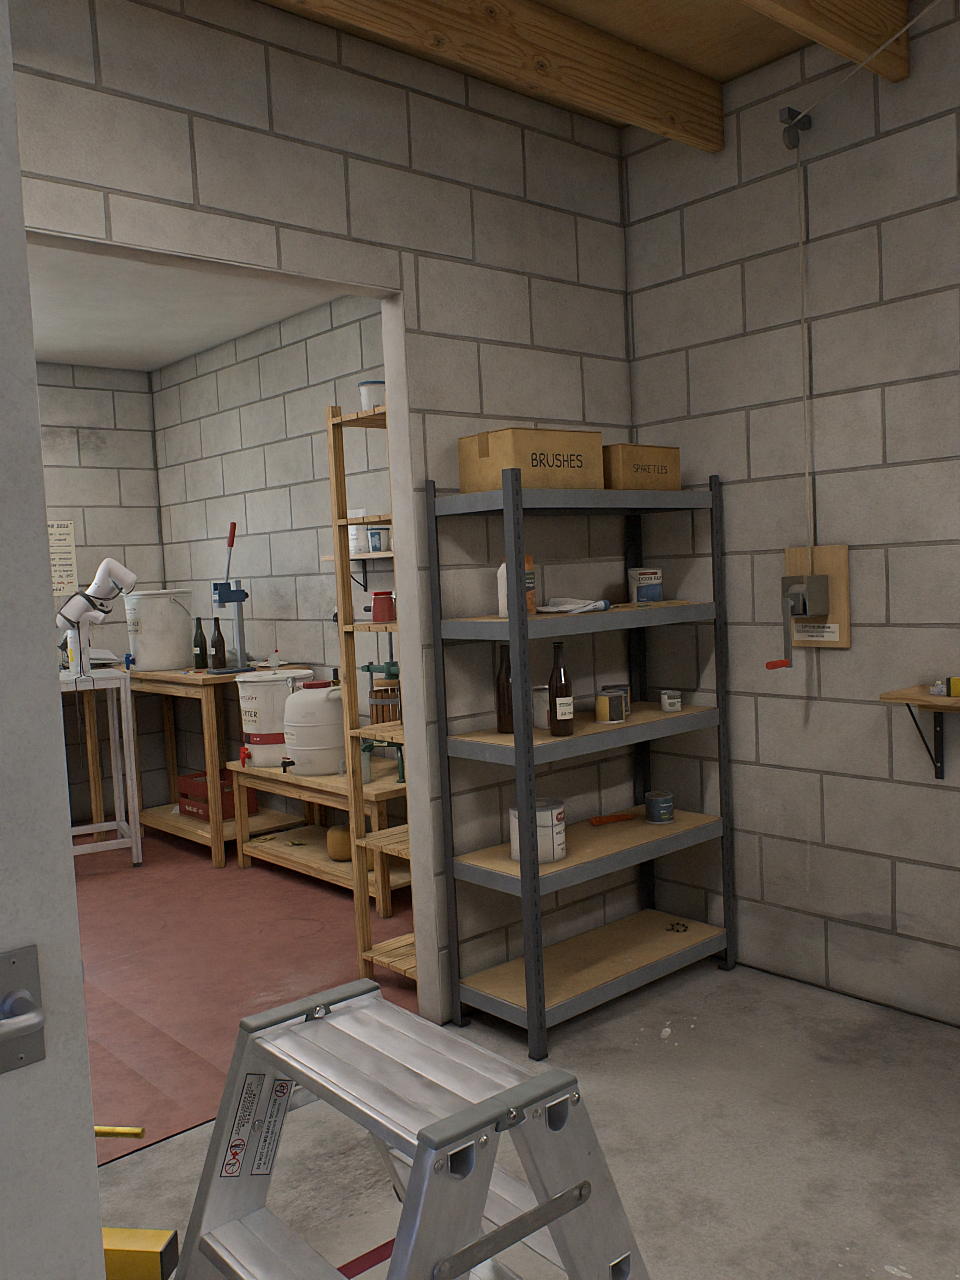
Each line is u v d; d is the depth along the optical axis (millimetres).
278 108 2764
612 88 2992
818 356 3159
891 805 3106
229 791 5388
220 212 2666
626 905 3736
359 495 4935
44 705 916
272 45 2753
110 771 6306
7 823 896
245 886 4726
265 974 3666
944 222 2854
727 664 3491
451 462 3171
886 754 3104
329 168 2870
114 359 6010
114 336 5454
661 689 3709
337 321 4950
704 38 3035
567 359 3486
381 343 4717
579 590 3545
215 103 2647
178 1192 2384
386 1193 2341
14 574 897
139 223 2526
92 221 2452
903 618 3031
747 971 3490
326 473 5119
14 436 895
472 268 3209
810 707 3276
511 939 3374
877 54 2774
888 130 2949
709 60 3171
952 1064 2798
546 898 3473
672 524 3611
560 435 3010
